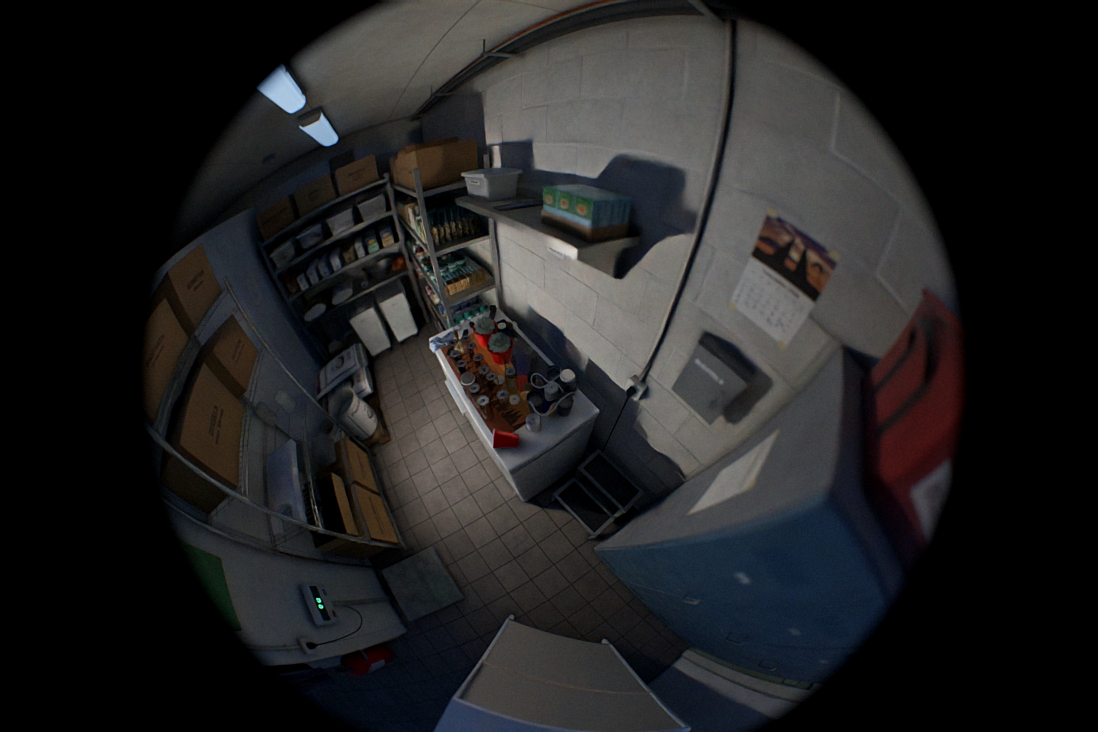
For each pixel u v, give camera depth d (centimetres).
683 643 97.4
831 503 14.9
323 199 129.1
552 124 69.0
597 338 122.9
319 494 95.6
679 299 74.8
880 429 15.1
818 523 15.9
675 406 98.7
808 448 27.2
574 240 67.0
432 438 207.4
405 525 156.5
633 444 140.0
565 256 111.2
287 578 45.3
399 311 244.9
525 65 51.8
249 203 77.2
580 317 126.3
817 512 16.1
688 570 49.6
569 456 156.7
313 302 190.0
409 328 268.1
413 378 248.2
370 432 185.3
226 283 41.6
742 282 53.5
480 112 91.8
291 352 161.7
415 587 120.5
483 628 112.3
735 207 43.8
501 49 40.9
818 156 17.3
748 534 27.8
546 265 127.0
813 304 38.1
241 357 55.4
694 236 57.2
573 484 167.1
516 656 63.2
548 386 132.5
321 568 76.0
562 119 64.4
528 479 137.0
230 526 28.4
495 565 145.8
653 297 83.5
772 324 50.9
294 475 73.7
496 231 151.9
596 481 147.3
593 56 35.5
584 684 46.7
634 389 109.5
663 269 73.9
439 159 99.6
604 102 48.7
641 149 53.4
